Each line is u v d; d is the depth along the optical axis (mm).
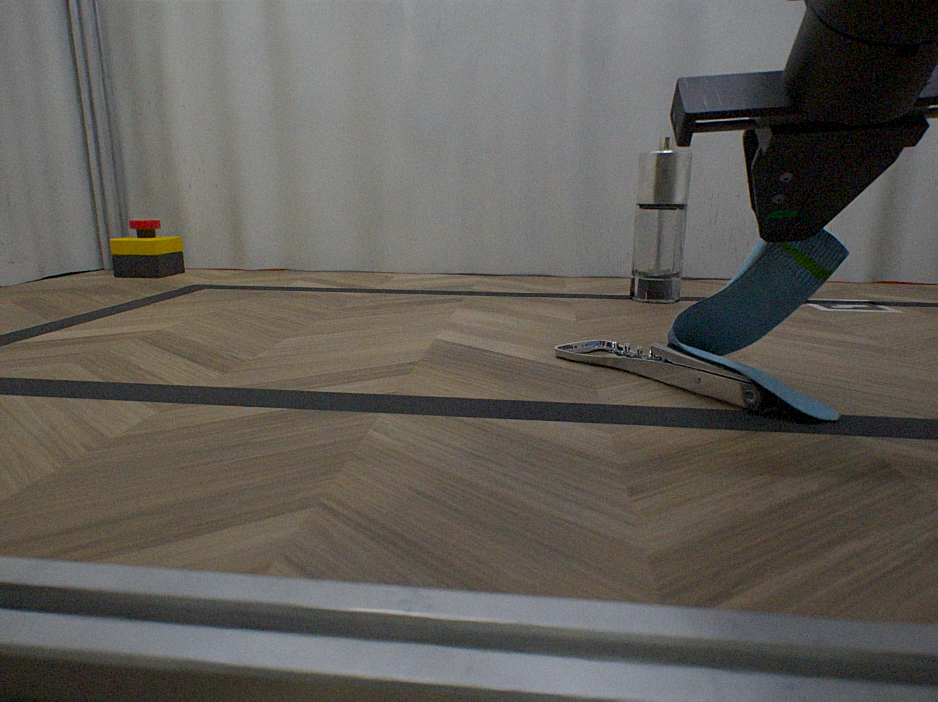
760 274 375
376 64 889
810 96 273
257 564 202
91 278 867
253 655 120
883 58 245
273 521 228
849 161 309
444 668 117
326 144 934
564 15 849
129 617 138
